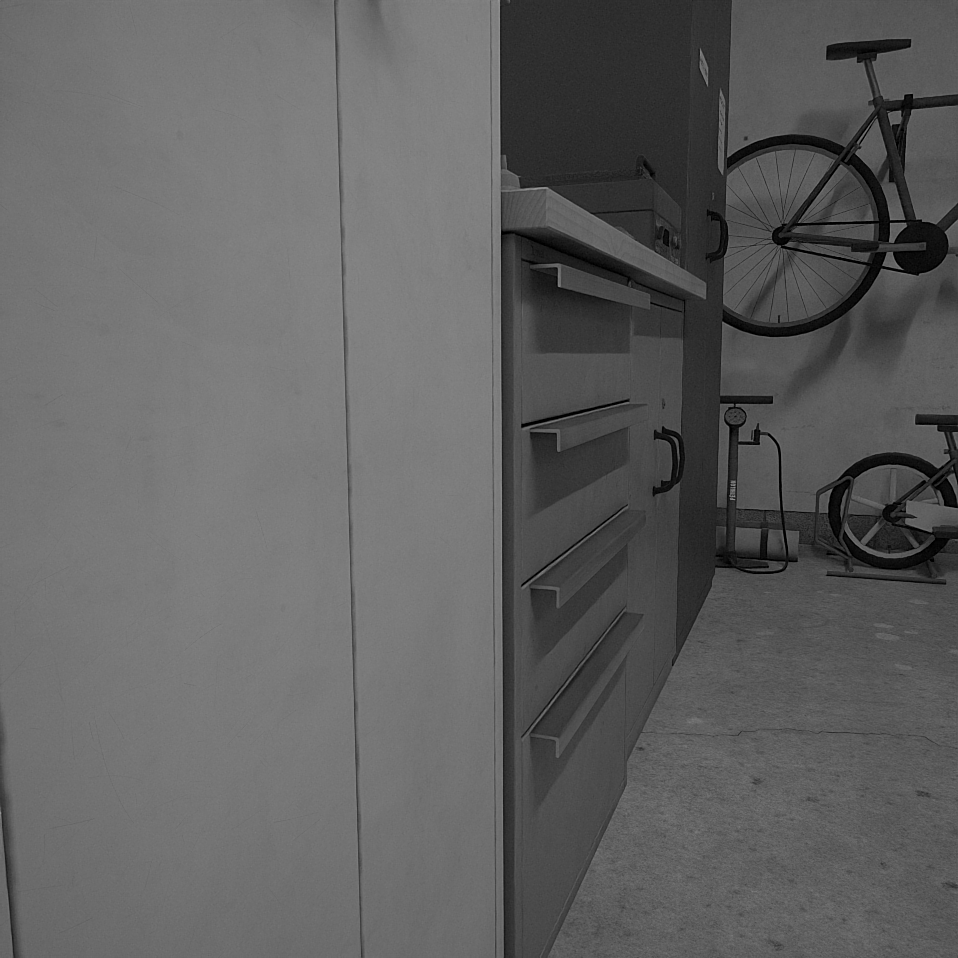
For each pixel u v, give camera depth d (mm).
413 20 668
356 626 625
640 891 1240
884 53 3177
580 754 1219
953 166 3147
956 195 3156
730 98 3376
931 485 2994
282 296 523
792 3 3259
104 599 402
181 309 441
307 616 564
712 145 2347
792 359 3420
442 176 730
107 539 402
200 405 458
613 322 1296
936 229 2859
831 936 1142
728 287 3468
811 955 1106
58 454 374
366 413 625
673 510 1981
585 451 1174
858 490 3398
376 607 652
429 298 716
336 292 580
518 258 887
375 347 634
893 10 3150
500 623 913
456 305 769
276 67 508
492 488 874
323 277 564
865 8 3179
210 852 481
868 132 3227
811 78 3270
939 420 2931
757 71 3331
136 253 411
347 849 626
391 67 638
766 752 1671
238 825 504
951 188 3158
